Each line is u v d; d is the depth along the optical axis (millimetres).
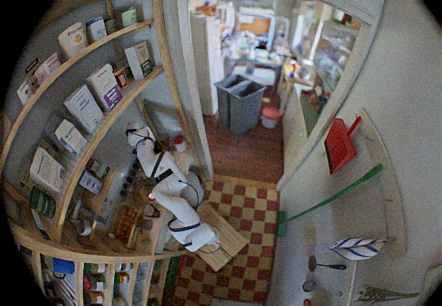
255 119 2265
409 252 136
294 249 974
